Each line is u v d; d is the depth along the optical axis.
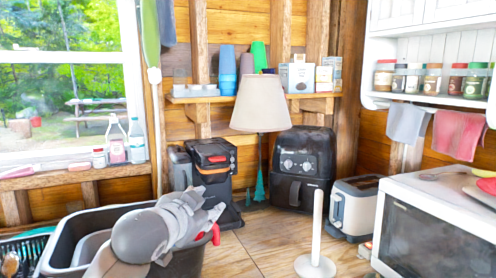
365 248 1.000
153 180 1.349
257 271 0.934
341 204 1.093
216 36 1.461
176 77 1.431
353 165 1.710
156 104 1.233
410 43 1.150
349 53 1.530
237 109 1.133
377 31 1.101
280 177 1.281
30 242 0.920
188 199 0.509
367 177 1.201
